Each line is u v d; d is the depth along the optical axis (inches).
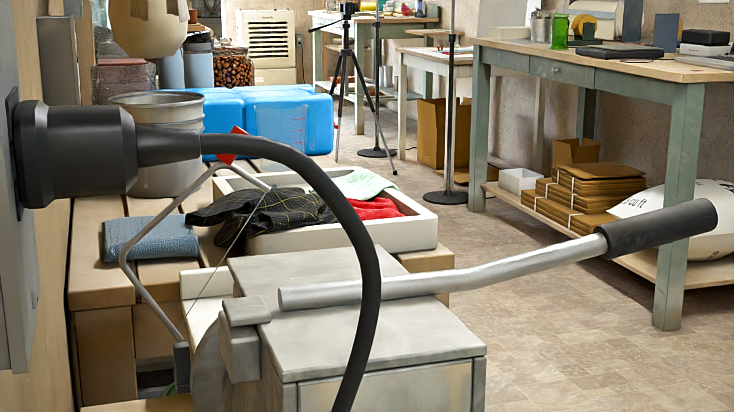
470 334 23.09
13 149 9.66
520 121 215.44
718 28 144.33
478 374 22.59
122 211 63.41
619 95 173.48
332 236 52.00
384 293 25.12
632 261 129.01
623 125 172.95
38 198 9.93
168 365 98.14
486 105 172.00
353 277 27.41
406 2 287.04
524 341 115.18
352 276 27.50
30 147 9.69
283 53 328.58
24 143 9.66
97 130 9.99
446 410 22.58
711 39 128.72
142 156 10.50
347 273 27.77
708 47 129.06
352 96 269.76
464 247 154.62
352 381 12.38
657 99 116.63
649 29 162.40
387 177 207.44
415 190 195.08
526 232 163.59
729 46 131.69
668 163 114.47
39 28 43.24
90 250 54.46
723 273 123.86
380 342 22.59
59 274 45.87
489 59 165.67
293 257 29.33
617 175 145.73
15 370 9.56
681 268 116.53
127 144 10.16
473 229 165.47
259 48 325.40
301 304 24.44
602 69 128.82
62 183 9.99
